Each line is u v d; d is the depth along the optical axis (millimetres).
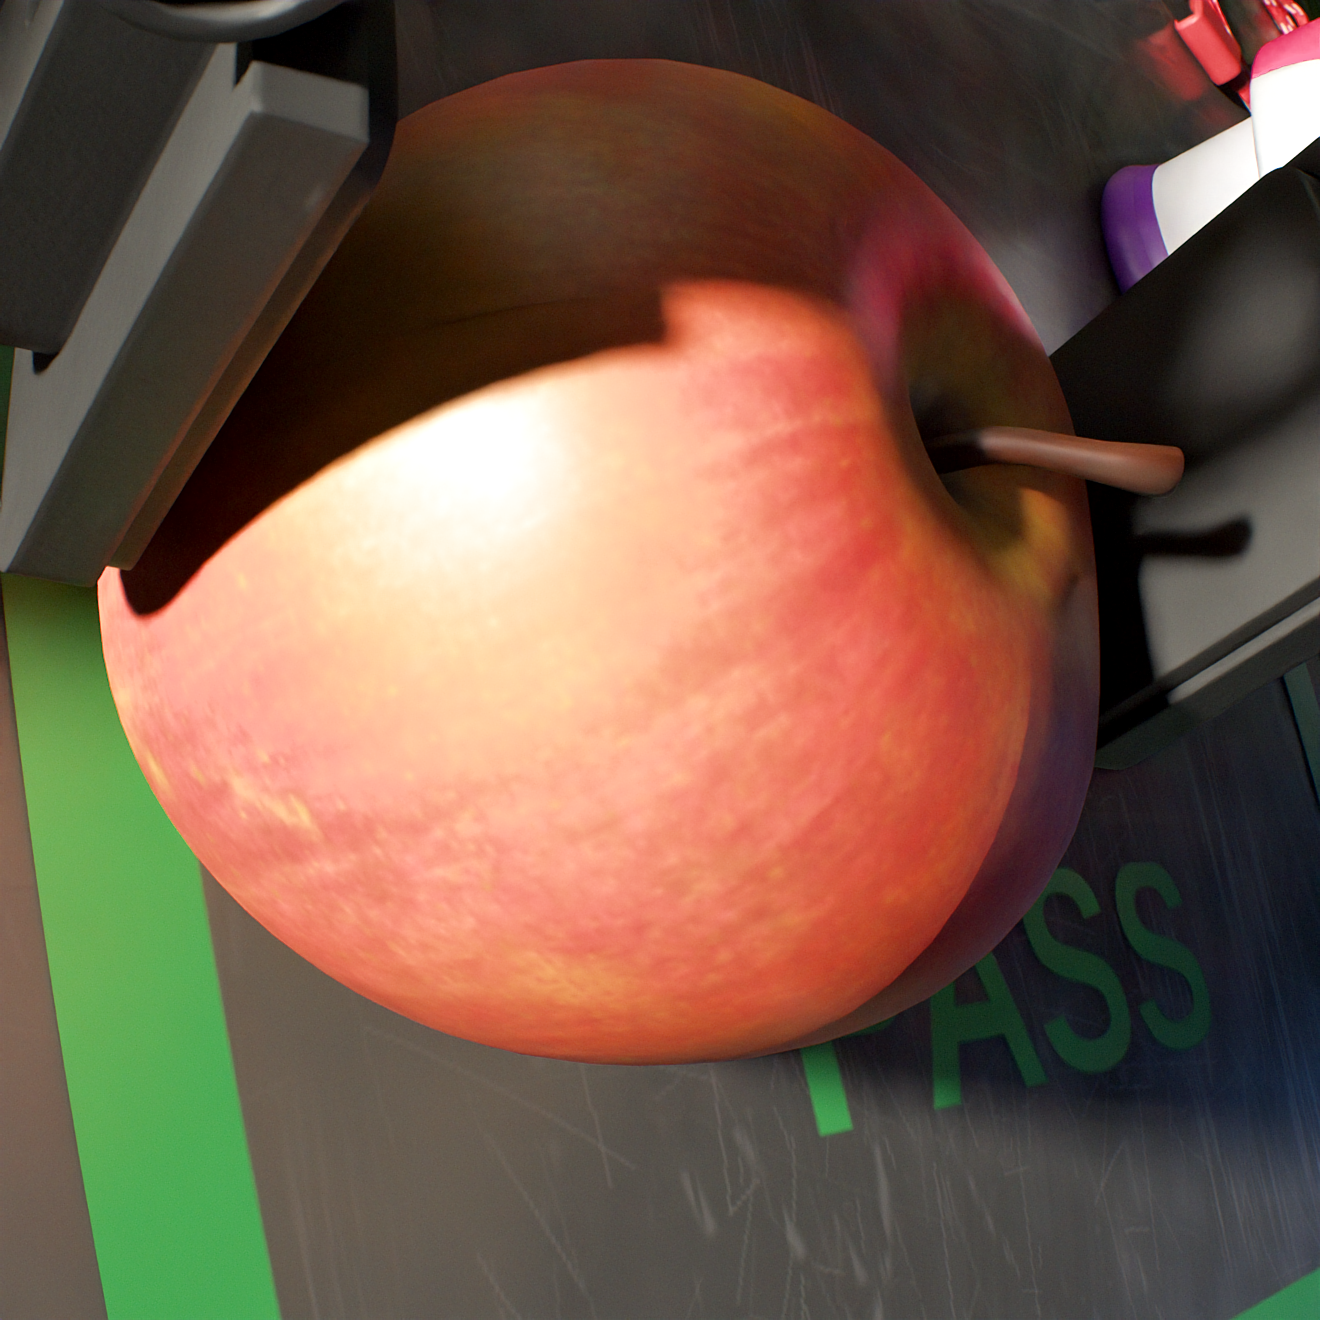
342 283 95
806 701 92
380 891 100
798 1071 173
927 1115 186
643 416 89
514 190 94
